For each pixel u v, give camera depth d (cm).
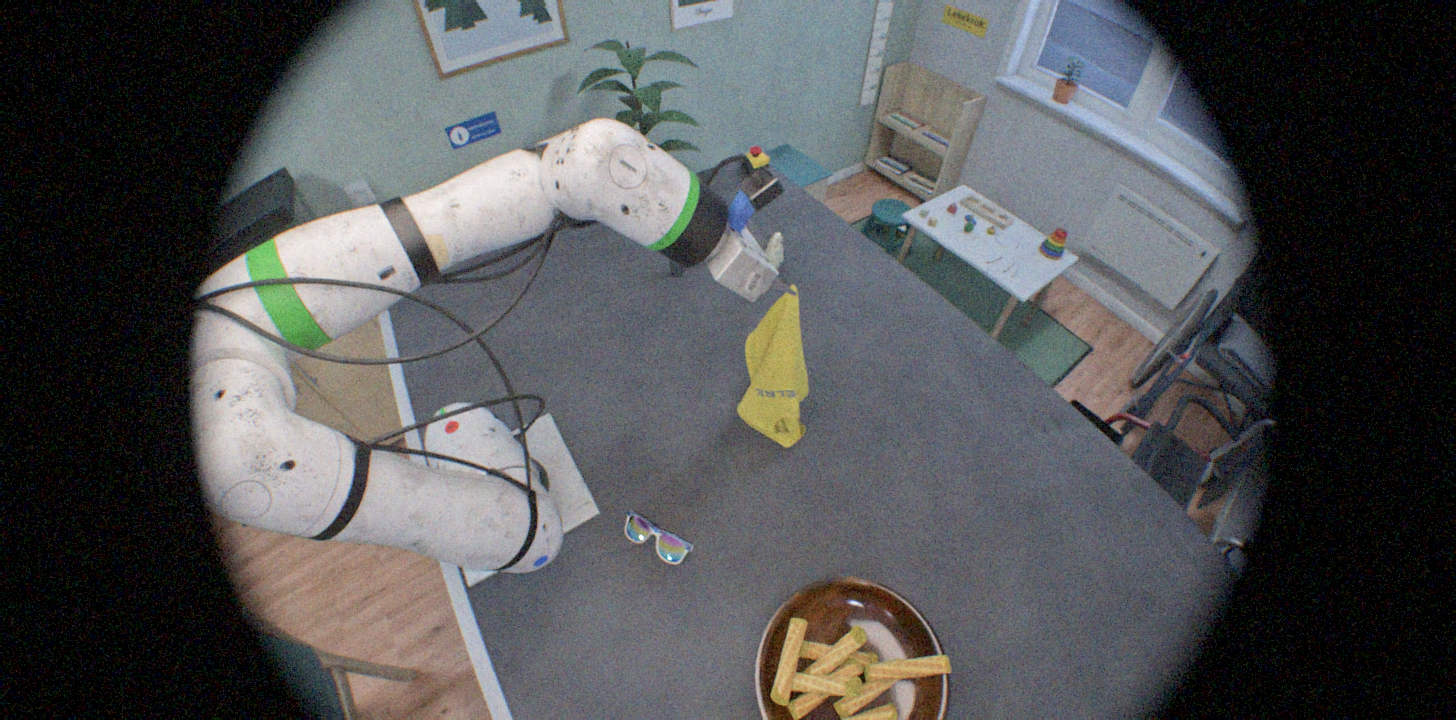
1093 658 73.9
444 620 158.7
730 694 72.9
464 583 82.3
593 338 117.1
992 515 90.4
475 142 174.3
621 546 87.1
